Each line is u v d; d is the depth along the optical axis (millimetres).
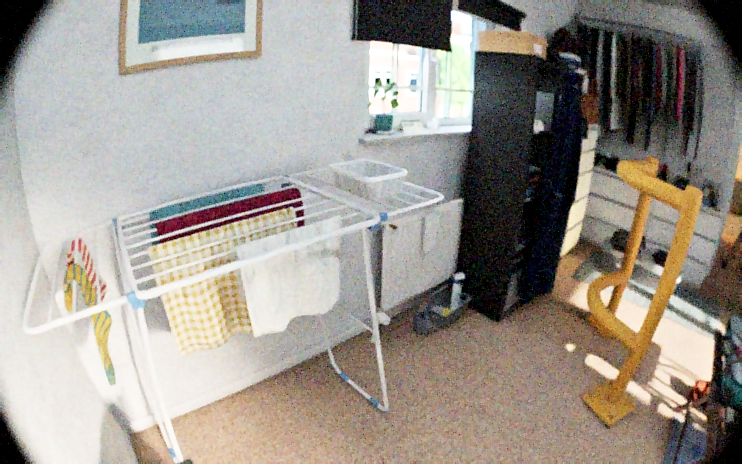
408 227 1793
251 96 1166
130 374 1149
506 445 1274
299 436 1334
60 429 487
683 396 1303
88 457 572
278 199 1063
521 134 1624
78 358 929
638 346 1207
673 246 1032
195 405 1390
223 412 1405
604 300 2217
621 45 2226
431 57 1751
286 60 1197
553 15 2340
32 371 468
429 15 1516
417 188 1175
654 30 1977
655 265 2501
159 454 1130
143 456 1097
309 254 874
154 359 1213
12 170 594
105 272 998
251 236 896
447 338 1935
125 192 977
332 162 1498
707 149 2141
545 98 1774
